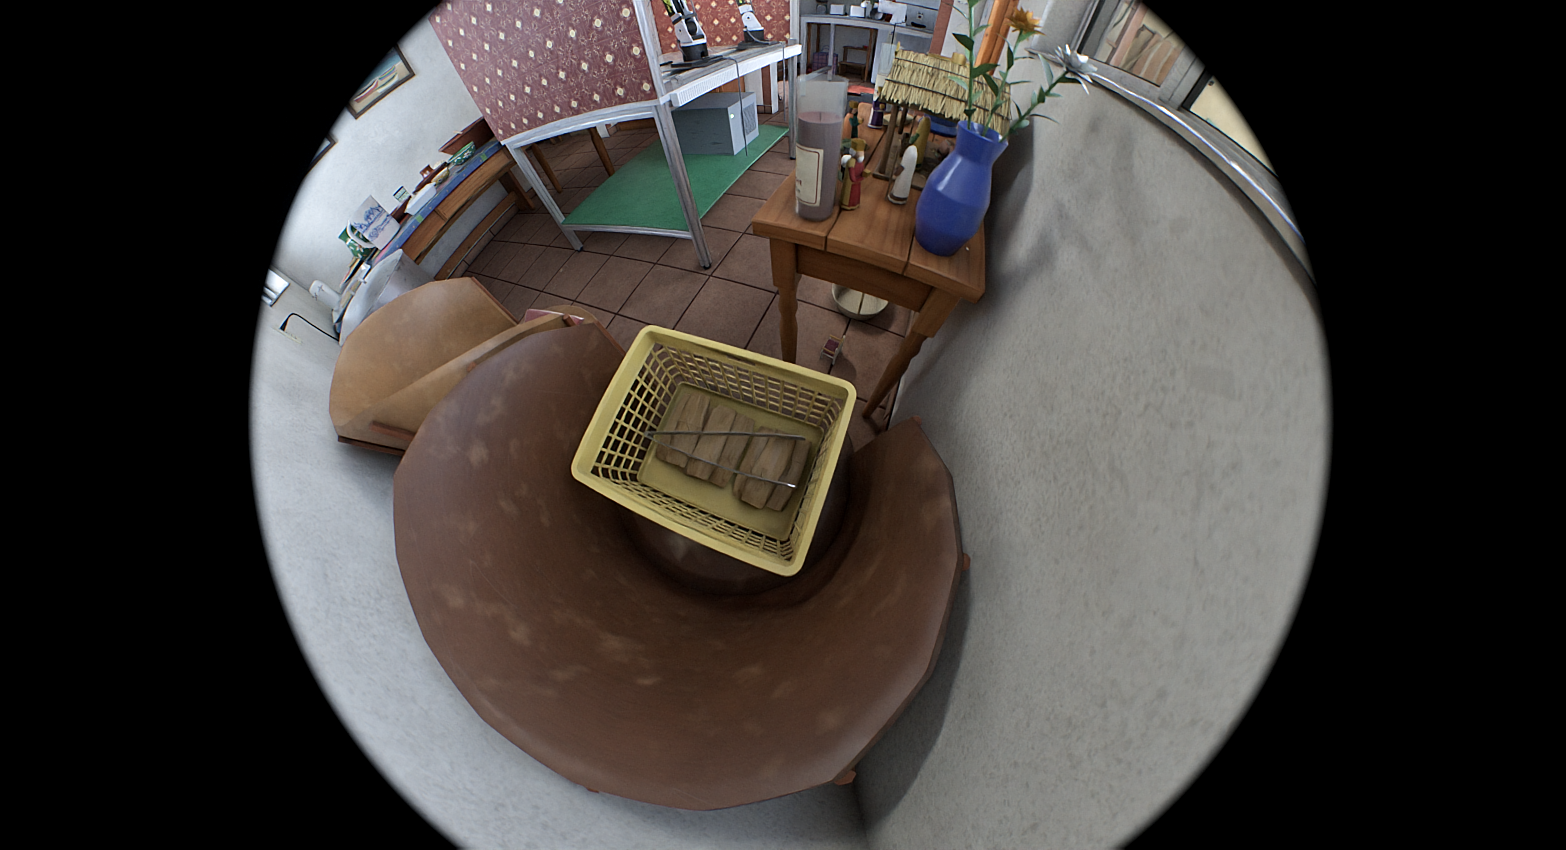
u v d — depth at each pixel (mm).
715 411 525
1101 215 162
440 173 625
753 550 363
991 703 135
